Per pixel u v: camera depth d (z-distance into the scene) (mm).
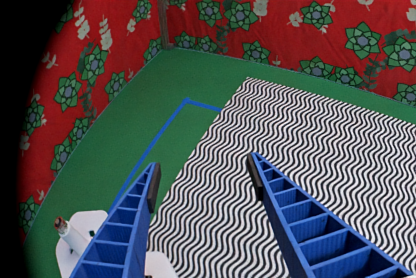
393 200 688
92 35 470
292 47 790
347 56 787
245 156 664
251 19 731
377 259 85
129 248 67
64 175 504
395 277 81
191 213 562
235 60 836
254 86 788
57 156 481
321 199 650
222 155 651
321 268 77
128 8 558
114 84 642
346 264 82
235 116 718
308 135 734
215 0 686
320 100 807
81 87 506
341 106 811
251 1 686
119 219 84
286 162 679
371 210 662
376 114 823
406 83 820
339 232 91
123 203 87
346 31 729
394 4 649
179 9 709
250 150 675
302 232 95
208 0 686
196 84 753
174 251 512
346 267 83
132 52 666
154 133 639
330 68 826
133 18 600
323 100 810
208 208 578
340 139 748
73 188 498
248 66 831
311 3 678
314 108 787
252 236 571
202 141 658
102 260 68
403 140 792
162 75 747
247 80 796
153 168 112
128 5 551
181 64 786
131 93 687
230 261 534
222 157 648
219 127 690
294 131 732
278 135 715
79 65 468
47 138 427
